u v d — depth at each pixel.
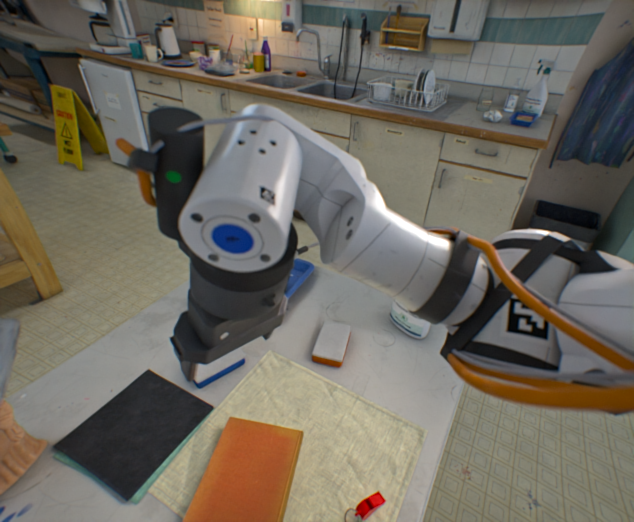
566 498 1.388
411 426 0.749
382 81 2.615
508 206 2.041
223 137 0.269
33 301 2.031
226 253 0.246
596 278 0.290
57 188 3.104
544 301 0.262
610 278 0.281
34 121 3.698
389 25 2.434
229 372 0.828
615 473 1.482
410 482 0.665
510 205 2.034
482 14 2.105
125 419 0.725
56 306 2.011
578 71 2.122
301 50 2.810
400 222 0.298
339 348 0.863
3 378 0.243
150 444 0.689
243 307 0.323
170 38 2.975
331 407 0.771
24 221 1.849
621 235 1.967
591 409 0.139
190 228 0.232
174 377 0.814
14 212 1.808
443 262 0.305
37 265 1.958
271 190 0.232
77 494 0.635
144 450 0.680
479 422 1.588
